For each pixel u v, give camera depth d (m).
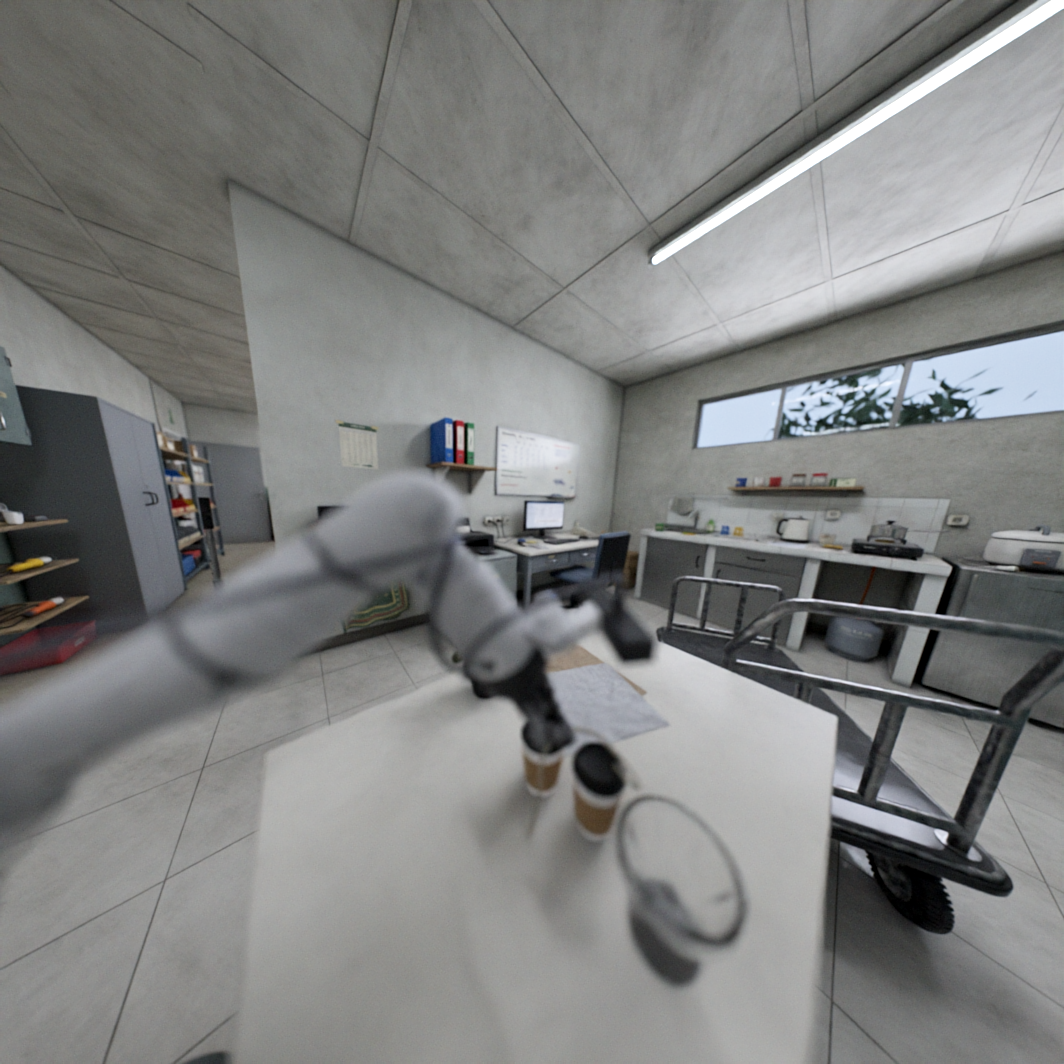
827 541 2.137
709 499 2.870
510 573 2.008
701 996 0.237
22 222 1.535
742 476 2.648
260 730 1.229
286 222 1.424
